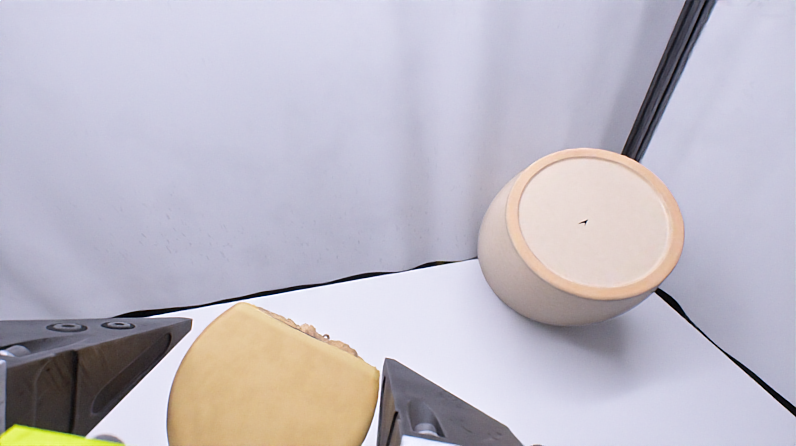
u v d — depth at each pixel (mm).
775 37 325
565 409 364
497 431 79
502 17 354
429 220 512
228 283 499
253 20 310
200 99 343
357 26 332
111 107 331
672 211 304
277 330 115
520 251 316
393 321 470
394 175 440
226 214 432
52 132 332
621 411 360
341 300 506
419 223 508
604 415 358
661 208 309
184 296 494
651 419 353
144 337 98
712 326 424
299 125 380
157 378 412
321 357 112
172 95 338
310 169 416
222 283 496
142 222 408
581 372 398
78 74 309
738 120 367
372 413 106
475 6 340
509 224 328
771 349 370
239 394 102
